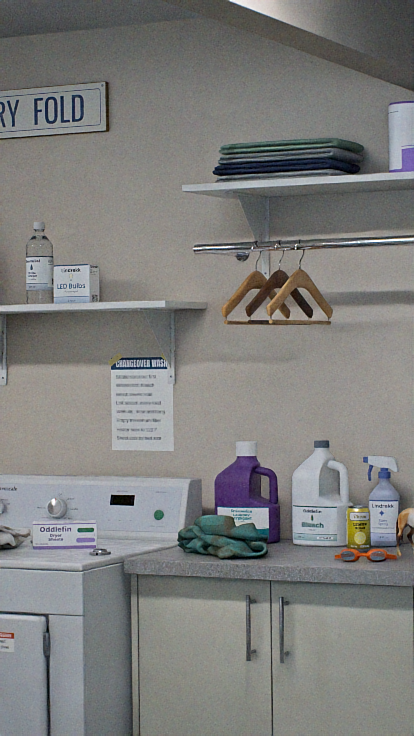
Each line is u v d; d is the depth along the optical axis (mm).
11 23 5480
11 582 4800
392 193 5170
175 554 4941
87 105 5580
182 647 4826
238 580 4752
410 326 5152
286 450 5323
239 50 5374
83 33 5604
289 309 5236
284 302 5320
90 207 5601
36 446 5696
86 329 5612
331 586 4638
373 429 5204
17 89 5689
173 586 4836
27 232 5701
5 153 5732
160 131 5492
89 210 5602
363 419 5217
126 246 5547
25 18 5402
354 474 5231
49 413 5674
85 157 5606
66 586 4727
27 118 5674
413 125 4931
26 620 4756
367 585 4595
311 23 4155
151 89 5503
